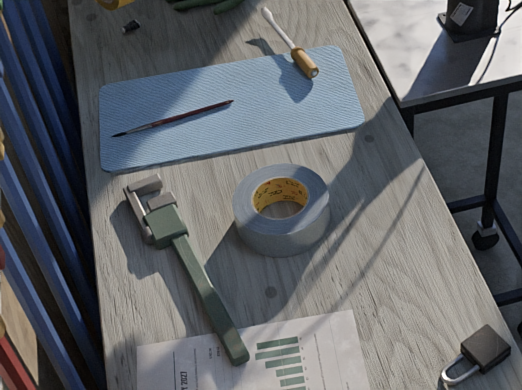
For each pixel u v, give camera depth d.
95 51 1.530
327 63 1.459
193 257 1.167
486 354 1.030
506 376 1.032
